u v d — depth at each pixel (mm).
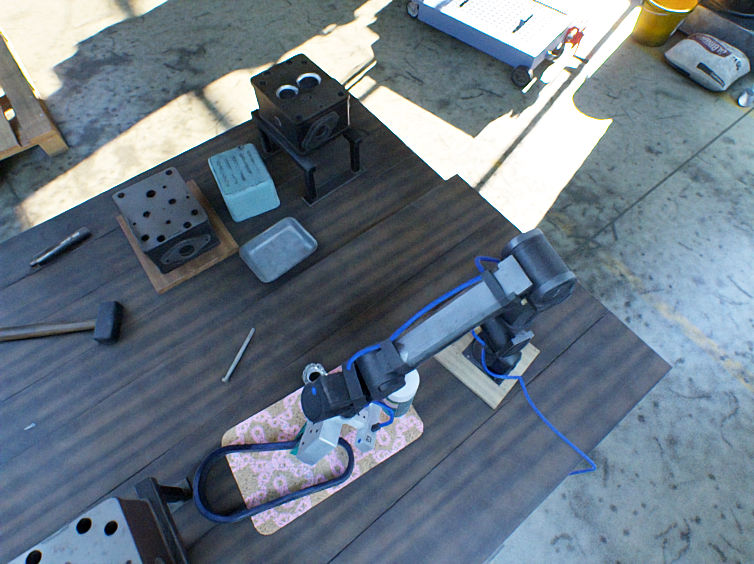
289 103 1034
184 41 2791
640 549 1525
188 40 2796
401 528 802
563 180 2294
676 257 2082
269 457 851
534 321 996
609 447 1680
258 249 1144
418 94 2587
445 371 939
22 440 920
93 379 982
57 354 1008
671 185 2287
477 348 900
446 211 1137
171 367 936
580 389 925
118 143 2378
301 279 1039
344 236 1168
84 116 2470
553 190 2263
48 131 2220
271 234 1152
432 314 626
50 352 1010
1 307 1061
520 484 838
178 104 2524
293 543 789
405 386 732
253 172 1133
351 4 2997
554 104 2561
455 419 893
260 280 1103
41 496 819
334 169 1276
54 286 1089
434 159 2352
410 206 1143
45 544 571
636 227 2160
